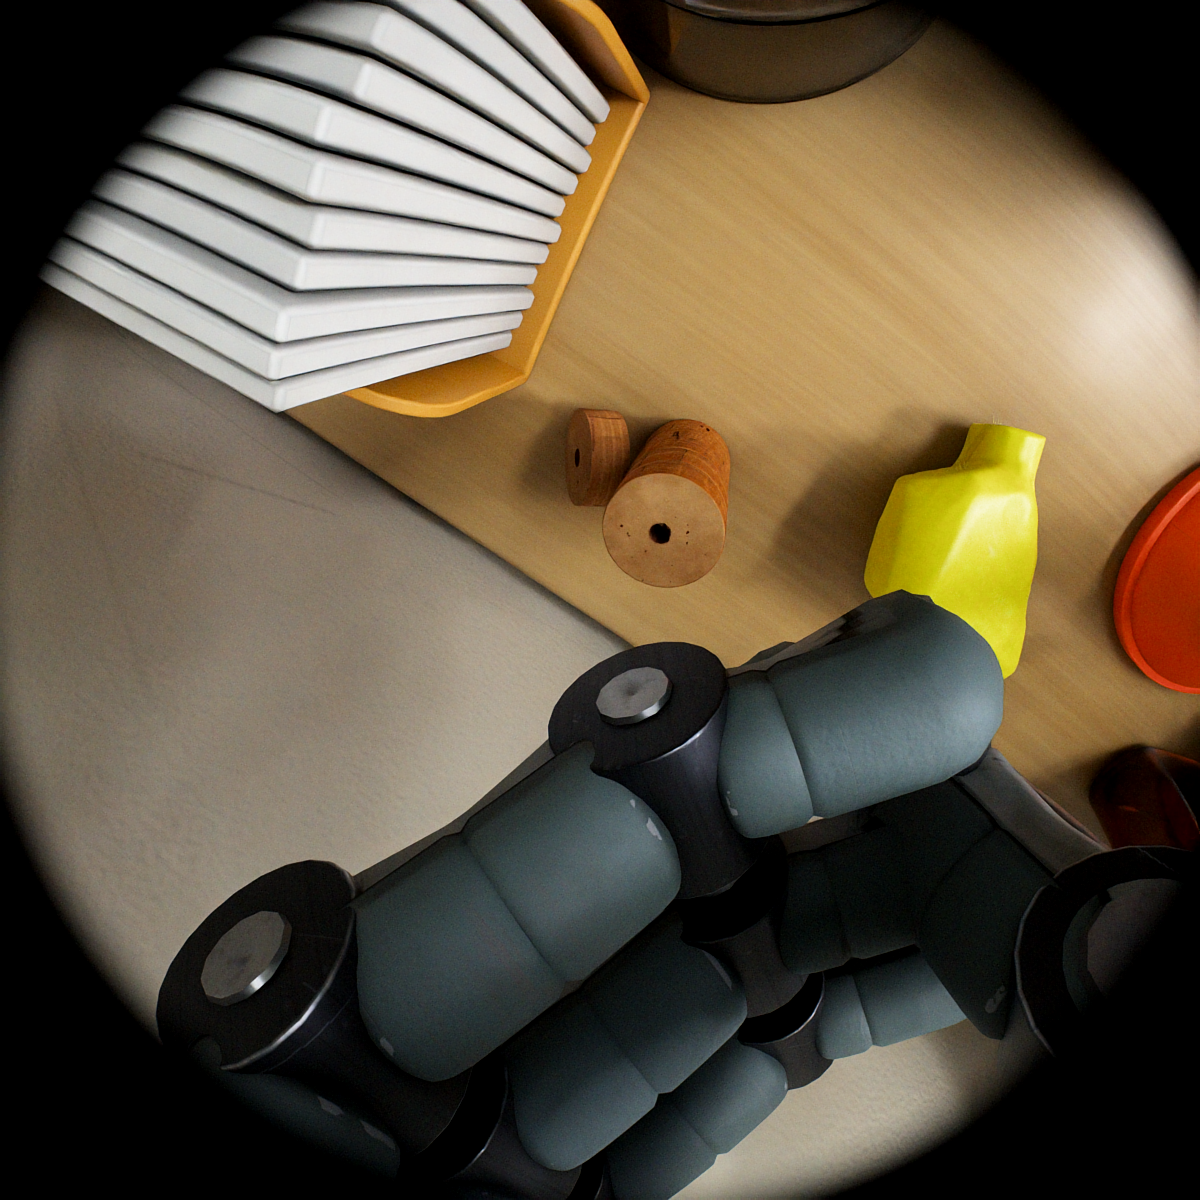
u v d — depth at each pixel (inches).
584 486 7.08
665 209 6.51
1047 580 7.52
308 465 9.09
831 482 7.59
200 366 3.65
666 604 8.98
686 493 5.43
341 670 6.73
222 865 4.55
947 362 6.61
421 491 8.97
